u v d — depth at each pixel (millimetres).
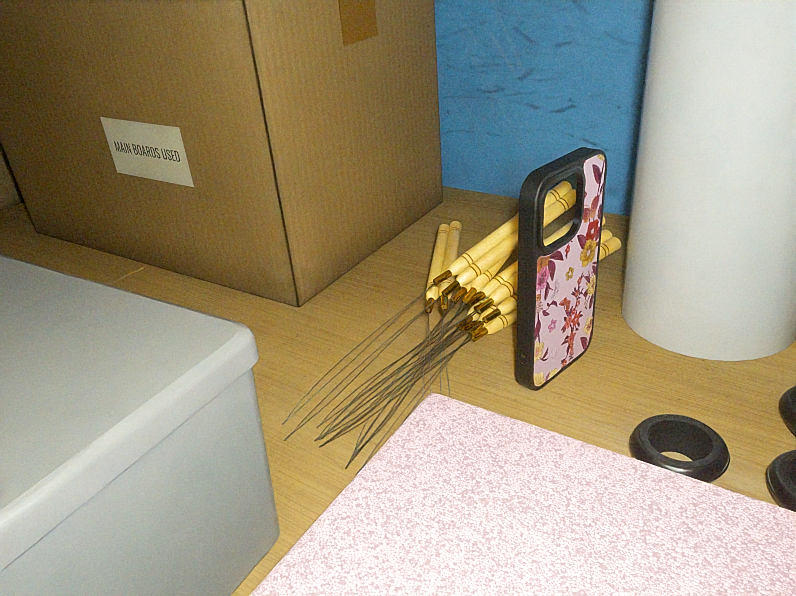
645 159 437
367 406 443
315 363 490
